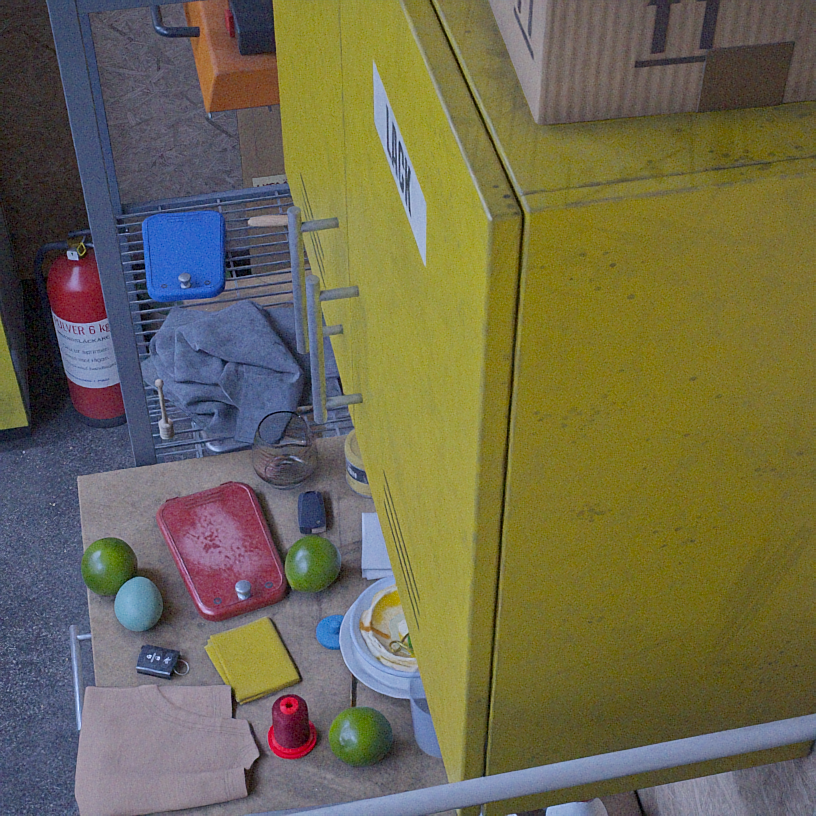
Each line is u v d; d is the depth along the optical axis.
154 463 2.135
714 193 0.765
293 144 1.611
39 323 3.645
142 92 3.313
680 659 1.072
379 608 1.890
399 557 1.278
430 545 1.099
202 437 2.681
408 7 0.884
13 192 3.425
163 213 2.601
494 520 0.918
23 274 3.594
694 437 0.899
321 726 1.817
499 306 0.792
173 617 1.929
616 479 0.912
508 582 0.962
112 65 3.250
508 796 0.912
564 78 0.775
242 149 3.252
